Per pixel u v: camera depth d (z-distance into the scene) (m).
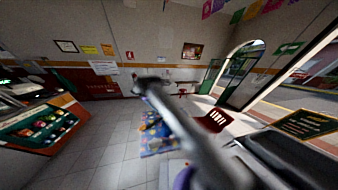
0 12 1.249
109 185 0.872
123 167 1.024
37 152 0.979
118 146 1.273
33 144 0.900
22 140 0.821
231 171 0.175
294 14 1.289
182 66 2.554
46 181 0.886
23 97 1.071
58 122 1.238
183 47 2.169
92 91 2.387
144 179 0.925
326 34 1.089
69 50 1.712
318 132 1.202
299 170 0.537
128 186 0.870
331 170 0.511
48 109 1.143
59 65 1.848
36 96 1.133
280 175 0.512
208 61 2.647
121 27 1.658
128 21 1.622
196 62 2.575
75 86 2.206
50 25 1.440
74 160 1.078
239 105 2.292
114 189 0.846
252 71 1.899
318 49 1.222
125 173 0.969
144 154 0.622
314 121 1.233
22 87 1.095
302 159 0.601
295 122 1.379
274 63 1.563
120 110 2.201
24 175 0.861
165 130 0.694
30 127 0.951
